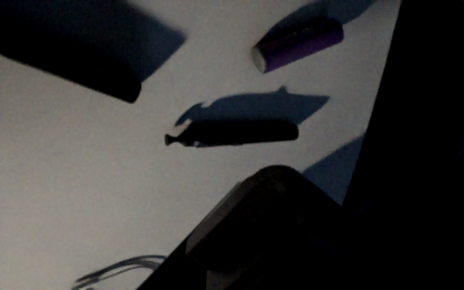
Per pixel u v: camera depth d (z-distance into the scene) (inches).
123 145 7.70
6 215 7.41
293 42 7.14
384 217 2.43
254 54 7.36
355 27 8.41
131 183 8.68
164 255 11.99
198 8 6.21
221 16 6.55
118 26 5.74
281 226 2.00
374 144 32.07
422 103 32.13
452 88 48.87
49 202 7.79
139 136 7.74
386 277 2.03
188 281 3.46
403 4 30.38
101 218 9.07
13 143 6.28
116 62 6.22
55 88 5.96
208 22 6.52
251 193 2.21
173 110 7.69
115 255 10.62
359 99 10.78
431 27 59.31
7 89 5.51
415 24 56.51
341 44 8.62
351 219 2.37
